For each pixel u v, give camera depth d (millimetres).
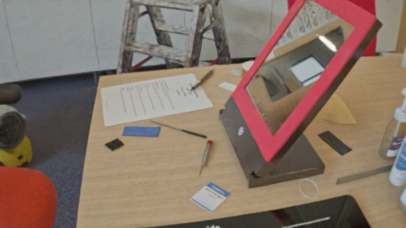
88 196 610
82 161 1773
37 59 2175
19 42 2081
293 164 647
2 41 2048
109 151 719
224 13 2233
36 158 1784
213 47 2357
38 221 808
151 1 1597
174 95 906
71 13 2054
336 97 887
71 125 2048
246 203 597
